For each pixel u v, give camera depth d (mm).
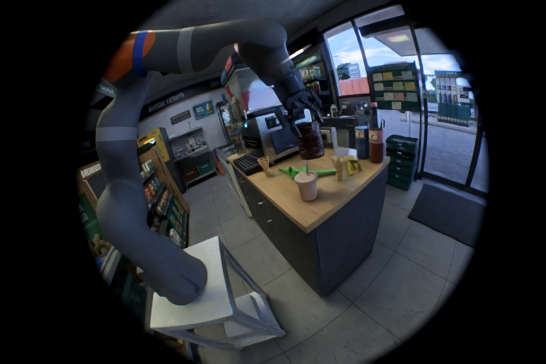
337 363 350
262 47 256
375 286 769
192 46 210
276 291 978
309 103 391
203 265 464
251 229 1748
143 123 2782
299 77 848
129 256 211
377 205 743
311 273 676
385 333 416
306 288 952
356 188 525
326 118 2213
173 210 1718
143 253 243
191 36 195
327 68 2224
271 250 1399
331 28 1632
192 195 3105
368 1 856
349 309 689
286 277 1087
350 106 2265
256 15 1400
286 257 1080
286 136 917
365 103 1891
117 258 407
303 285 983
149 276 274
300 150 454
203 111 3678
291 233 652
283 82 336
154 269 270
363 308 654
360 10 1050
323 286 703
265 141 856
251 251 1432
